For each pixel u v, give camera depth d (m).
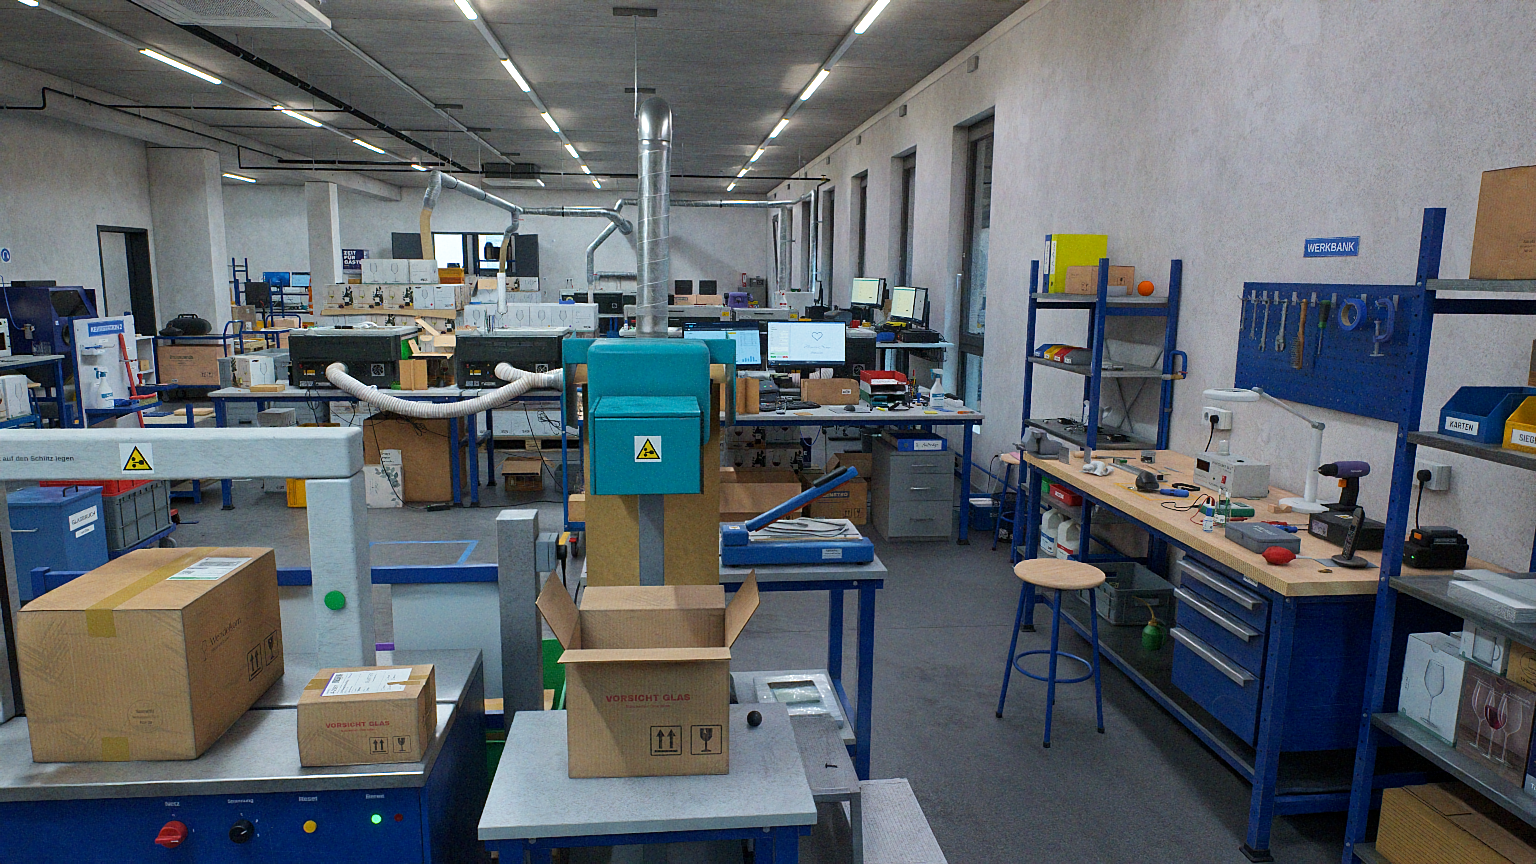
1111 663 4.307
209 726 1.837
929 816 3.073
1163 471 4.133
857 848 2.415
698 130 12.560
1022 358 6.647
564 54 8.199
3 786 1.685
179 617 1.741
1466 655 2.435
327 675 1.865
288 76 8.391
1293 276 3.775
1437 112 3.056
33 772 1.734
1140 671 3.728
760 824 1.783
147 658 1.749
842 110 10.881
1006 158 6.923
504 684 2.390
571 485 7.509
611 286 22.518
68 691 1.749
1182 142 4.576
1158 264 4.811
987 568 5.689
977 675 4.164
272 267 21.652
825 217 14.910
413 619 2.396
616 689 1.875
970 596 5.189
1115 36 5.241
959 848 2.901
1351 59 3.439
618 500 2.575
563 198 22.068
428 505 6.882
